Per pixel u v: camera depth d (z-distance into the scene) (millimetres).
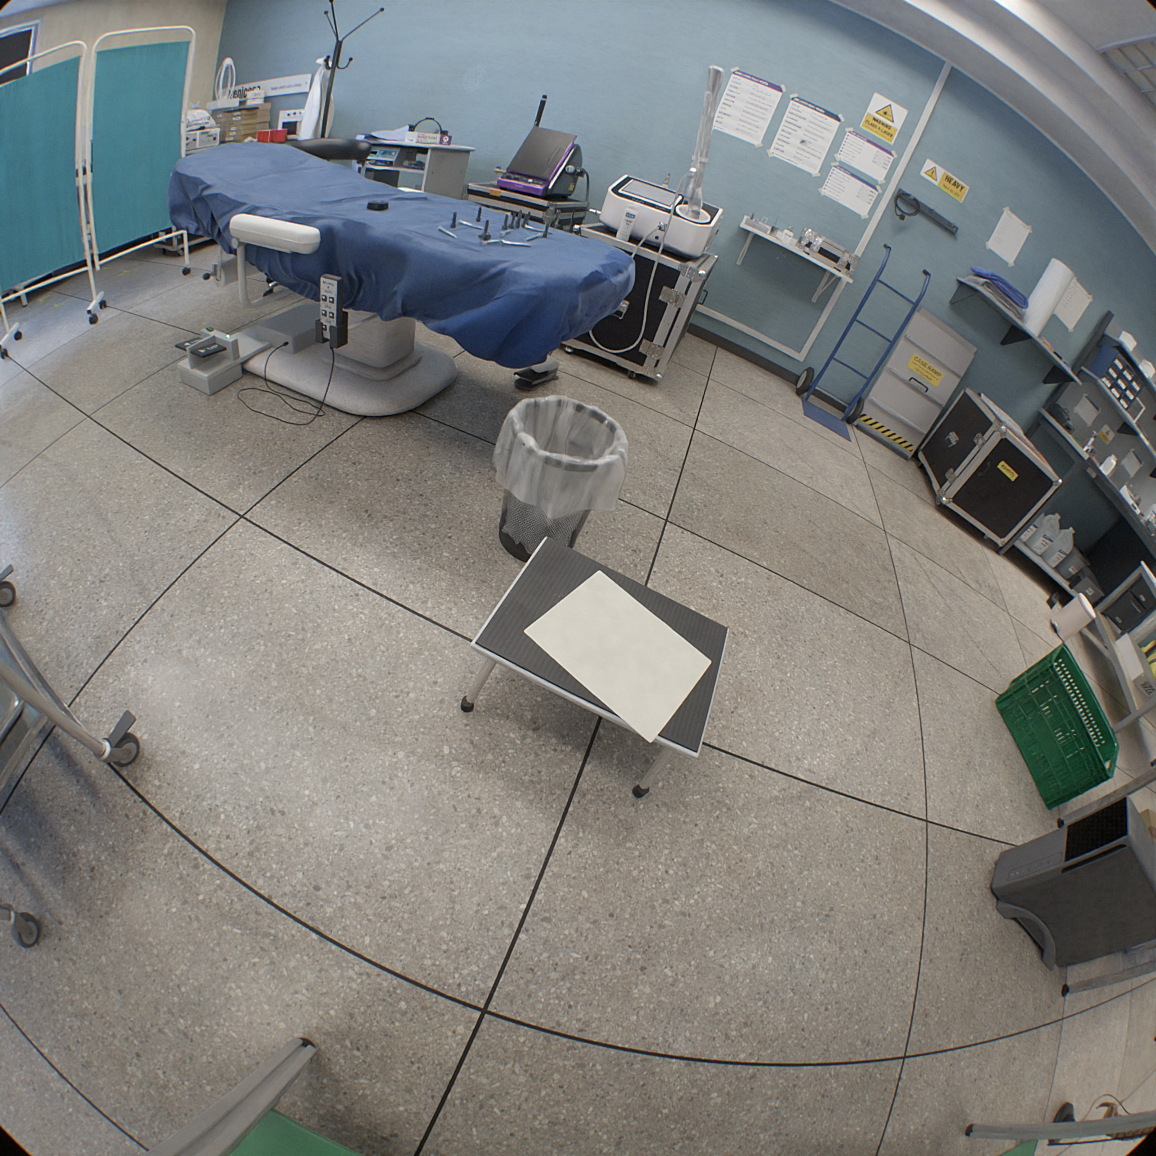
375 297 1054
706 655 859
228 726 711
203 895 505
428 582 1060
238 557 941
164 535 903
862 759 1050
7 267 826
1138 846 454
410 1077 422
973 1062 462
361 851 662
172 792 591
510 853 736
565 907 693
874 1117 404
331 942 543
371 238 864
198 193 875
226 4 1217
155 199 1361
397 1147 318
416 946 584
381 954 557
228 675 771
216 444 1137
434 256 868
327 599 953
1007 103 969
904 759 1081
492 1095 432
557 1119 418
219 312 1651
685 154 2005
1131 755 1474
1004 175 1301
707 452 1791
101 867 438
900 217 1754
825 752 1039
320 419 1323
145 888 461
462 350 1825
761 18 1242
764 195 2033
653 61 1626
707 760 955
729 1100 466
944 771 1084
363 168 1625
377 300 1060
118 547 832
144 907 438
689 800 885
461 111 2077
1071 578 2248
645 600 906
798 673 1184
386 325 1307
